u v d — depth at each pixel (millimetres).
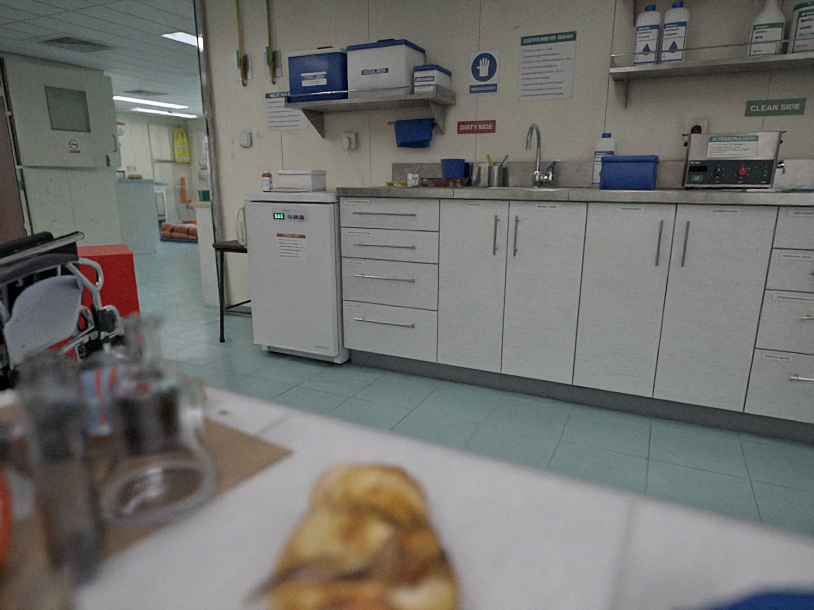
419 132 2687
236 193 3392
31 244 1532
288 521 519
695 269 1870
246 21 3075
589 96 2388
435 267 2304
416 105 2685
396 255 2373
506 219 2122
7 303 1328
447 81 2567
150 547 483
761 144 1927
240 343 3020
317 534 409
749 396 1886
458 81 2625
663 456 1806
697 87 2205
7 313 1256
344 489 475
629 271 1966
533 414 2123
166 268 5506
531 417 2096
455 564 462
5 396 812
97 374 687
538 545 487
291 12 2937
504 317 2217
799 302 1760
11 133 5033
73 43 4572
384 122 2844
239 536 498
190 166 10773
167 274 5165
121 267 2346
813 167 2084
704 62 2012
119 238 6102
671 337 1954
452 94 2598
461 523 517
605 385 2098
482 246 2190
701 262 1857
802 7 1896
